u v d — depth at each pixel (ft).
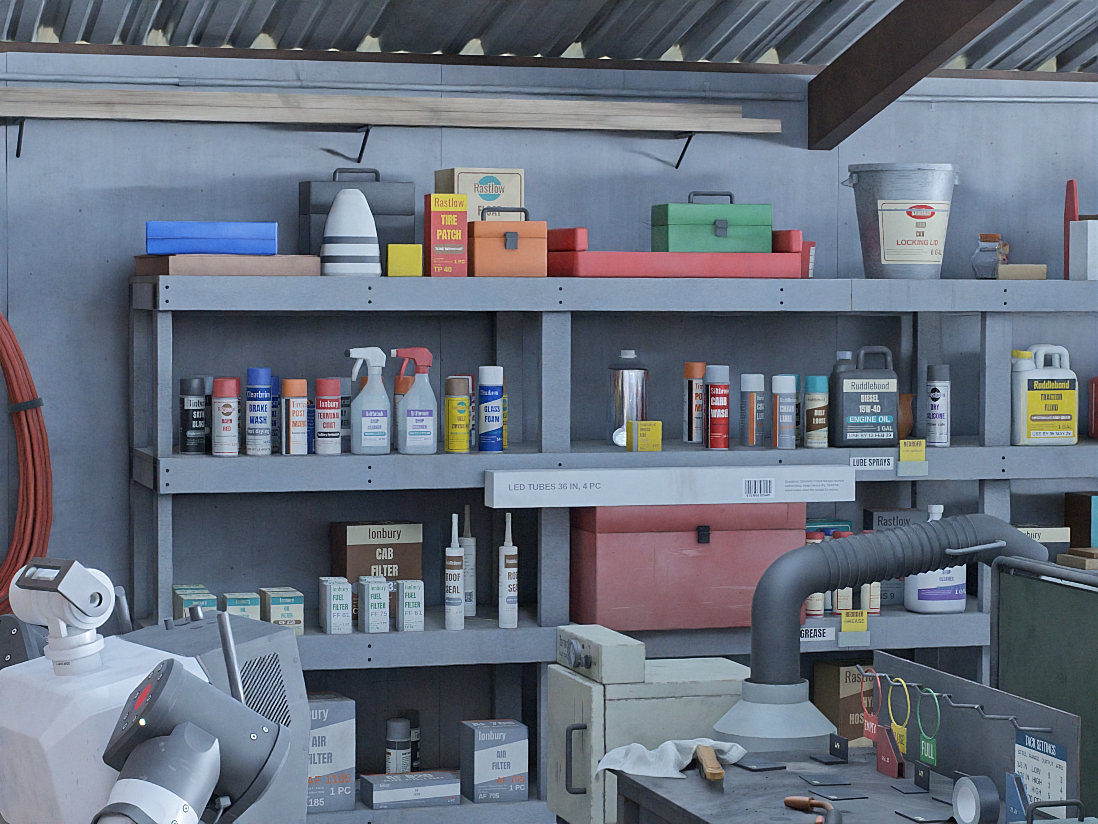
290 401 23.133
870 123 26.525
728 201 26.144
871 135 26.533
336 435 23.283
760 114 26.198
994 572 18.780
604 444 25.130
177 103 24.137
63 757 9.021
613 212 25.819
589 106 25.222
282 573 25.064
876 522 25.631
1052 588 17.980
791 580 18.474
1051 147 27.087
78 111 23.880
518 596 25.398
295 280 22.983
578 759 19.269
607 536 23.528
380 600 23.444
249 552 24.968
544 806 23.816
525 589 25.735
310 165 24.972
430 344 25.368
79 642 9.319
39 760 9.100
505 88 25.384
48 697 9.187
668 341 26.033
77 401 24.462
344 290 23.107
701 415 25.387
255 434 23.119
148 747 8.668
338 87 24.942
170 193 24.618
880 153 26.568
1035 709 15.947
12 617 9.975
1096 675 17.397
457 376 24.097
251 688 9.423
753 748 18.268
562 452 23.851
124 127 24.475
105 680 9.165
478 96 25.394
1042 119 27.046
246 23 24.405
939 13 23.391
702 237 24.400
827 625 24.502
